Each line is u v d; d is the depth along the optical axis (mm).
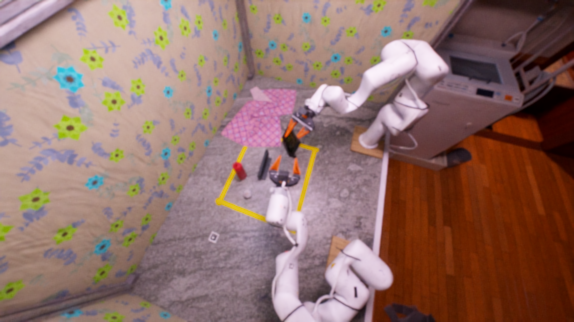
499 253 1656
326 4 928
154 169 836
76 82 484
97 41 501
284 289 597
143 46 624
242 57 1300
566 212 1798
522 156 2083
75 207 570
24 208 458
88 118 535
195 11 789
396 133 903
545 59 1386
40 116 438
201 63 922
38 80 418
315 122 1285
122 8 533
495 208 1834
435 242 1711
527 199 1866
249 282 876
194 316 822
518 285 1545
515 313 1461
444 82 1243
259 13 1078
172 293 862
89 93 519
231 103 1349
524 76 1401
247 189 1081
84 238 624
